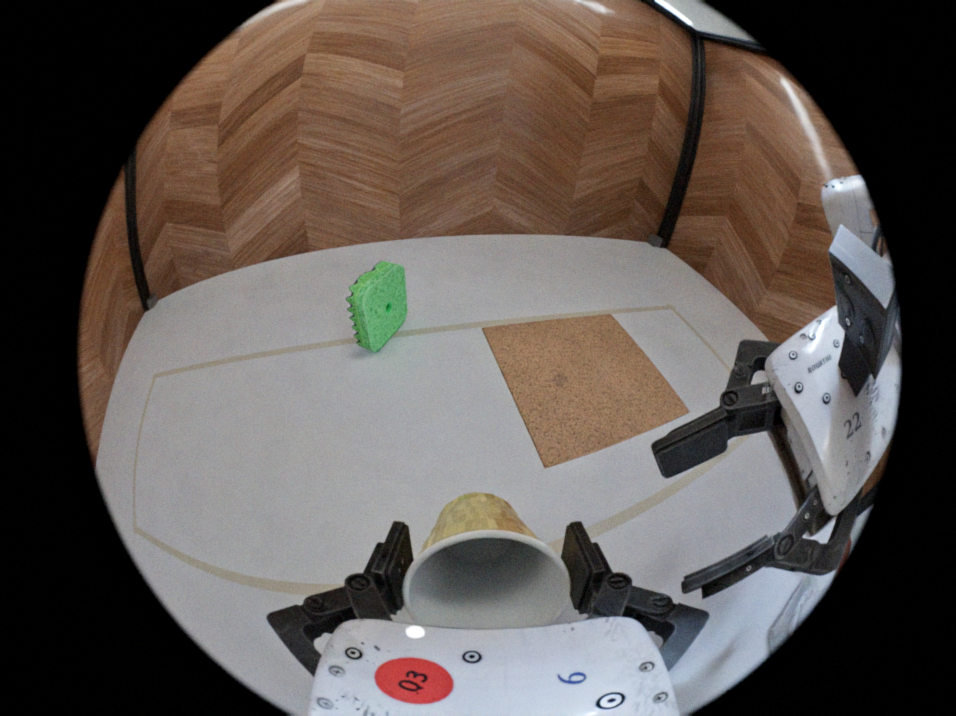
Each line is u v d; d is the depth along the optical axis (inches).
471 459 12.31
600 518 10.65
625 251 32.43
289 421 12.23
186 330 15.43
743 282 25.83
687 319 22.96
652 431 14.08
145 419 8.73
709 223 28.58
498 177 26.06
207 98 6.44
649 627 2.55
